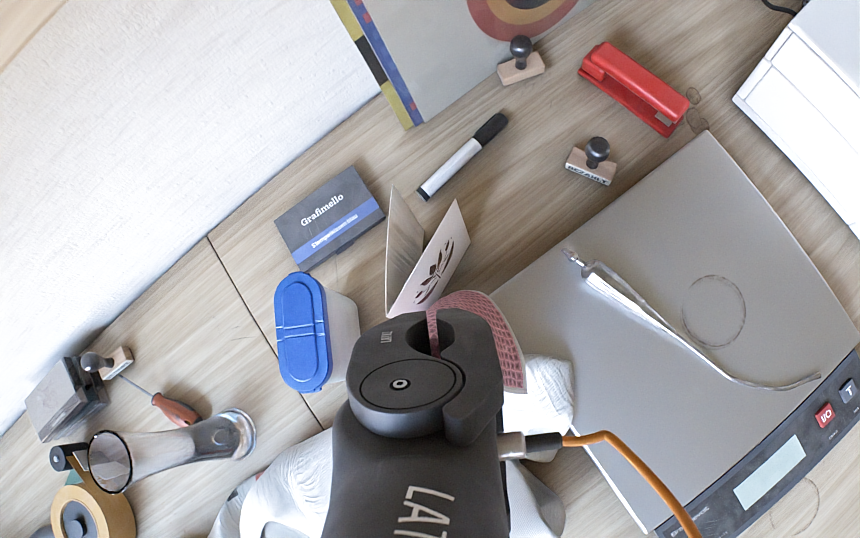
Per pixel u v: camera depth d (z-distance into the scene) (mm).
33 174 345
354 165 563
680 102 465
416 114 543
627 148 513
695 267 433
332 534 133
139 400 554
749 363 406
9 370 508
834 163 410
